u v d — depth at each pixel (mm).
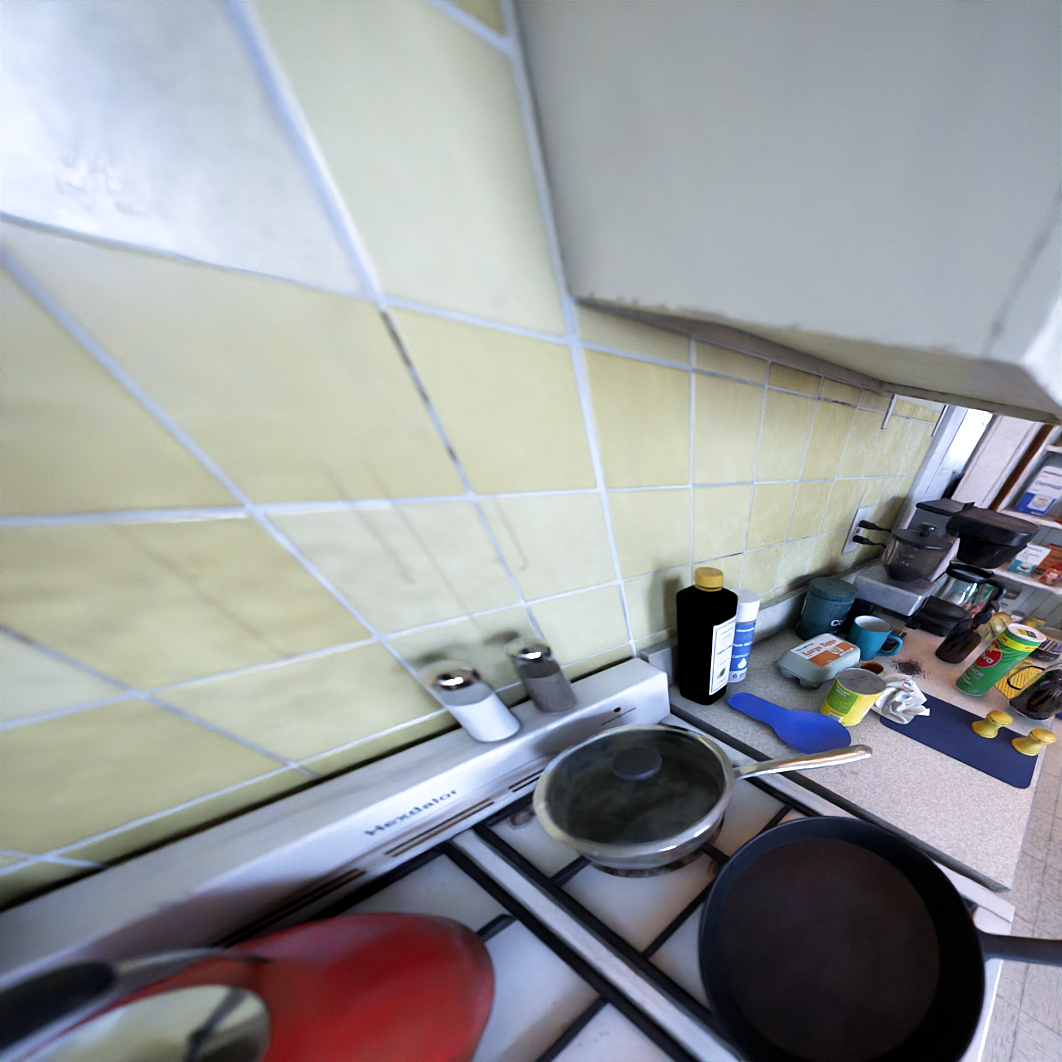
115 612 189
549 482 299
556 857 396
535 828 415
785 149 152
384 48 151
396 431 220
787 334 295
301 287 170
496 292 214
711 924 324
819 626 752
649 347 290
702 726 580
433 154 173
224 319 162
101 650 193
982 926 405
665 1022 304
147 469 171
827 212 157
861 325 175
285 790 301
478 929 337
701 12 141
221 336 164
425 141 169
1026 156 126
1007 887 436
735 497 467
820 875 394
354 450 213
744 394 380
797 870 394
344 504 224
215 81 134
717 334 315
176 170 139
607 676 466
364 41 147
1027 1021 1015
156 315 151
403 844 344
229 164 145
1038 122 121
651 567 438
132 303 147
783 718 584
